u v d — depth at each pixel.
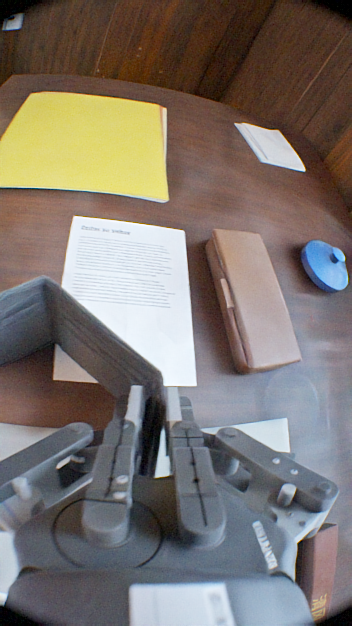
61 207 0.317
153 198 0.357
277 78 0.797
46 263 0.284
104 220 0.326
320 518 0.081
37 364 0.243
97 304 0.283
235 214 0.399
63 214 0.314
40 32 0.783
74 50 0.927
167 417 0.135
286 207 0.449
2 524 0.071
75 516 0.073
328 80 0.564
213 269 0.331
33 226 0.296
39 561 0.053
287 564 0.057
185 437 0.119
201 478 0.088
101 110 0.415
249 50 0.974
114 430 0.120
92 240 0.311
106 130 0.393
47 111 0.380
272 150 0.517
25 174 0.314
